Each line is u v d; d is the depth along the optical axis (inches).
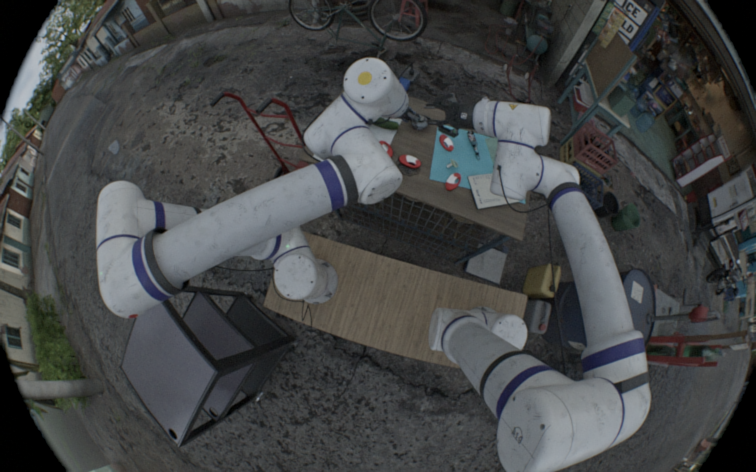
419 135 41.06
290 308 39.91
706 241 59.03
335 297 40.47
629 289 35.94
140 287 10.37
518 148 19.57
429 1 119.90
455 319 27.66
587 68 61.42
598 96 55.00
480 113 21.32
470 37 105.46
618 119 54.13
